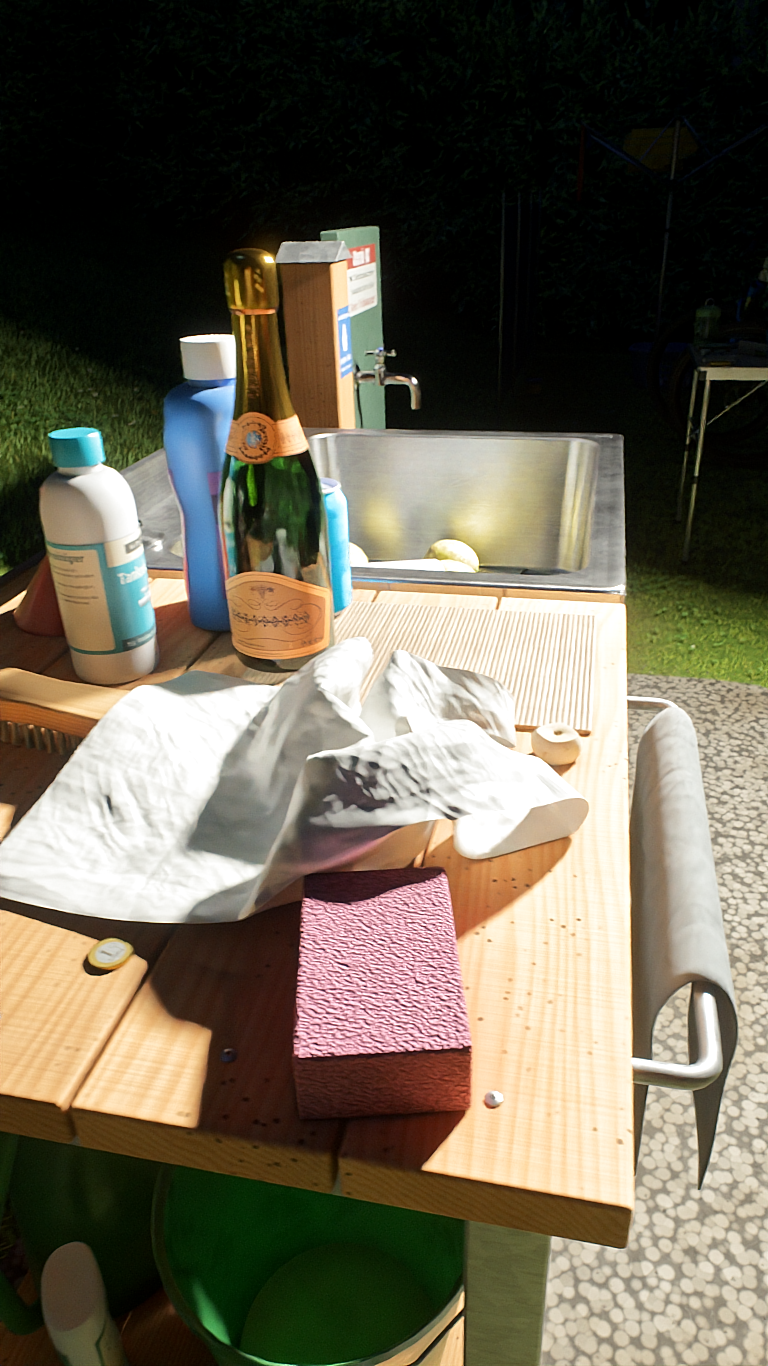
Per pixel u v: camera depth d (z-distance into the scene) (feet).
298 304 5.434
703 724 7.734
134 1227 2.944
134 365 15.150
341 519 2.705
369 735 1.853
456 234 27.488
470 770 1.655
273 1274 3.144
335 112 25.564
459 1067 1.259
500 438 4.960
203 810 1.947
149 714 2.107
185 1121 1.305
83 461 2.270
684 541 11.793
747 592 10.261
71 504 2.264
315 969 1.378
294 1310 3.044
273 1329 2.995
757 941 5.483
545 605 2.916
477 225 25.820
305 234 27.828
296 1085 1.265
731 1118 4.441
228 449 2.291
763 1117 4.441
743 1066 4.703
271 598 2.381
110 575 2.360
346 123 25.457
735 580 10.586
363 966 1.381
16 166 25.626
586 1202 1.187
